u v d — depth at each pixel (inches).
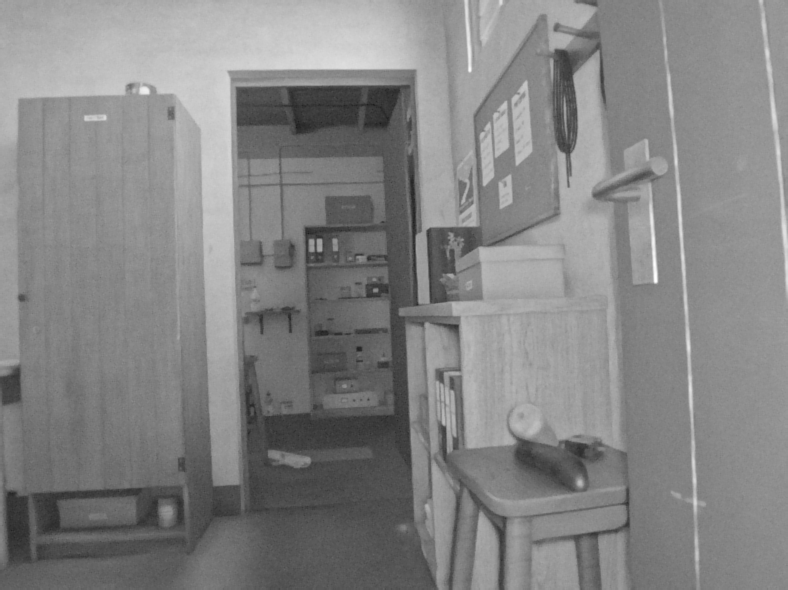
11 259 93.76
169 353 80.09
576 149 50.31
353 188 203.60
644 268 23.07
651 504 23.31
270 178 200.54
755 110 16.80
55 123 79.62
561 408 45.08
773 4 15.77
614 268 44.36
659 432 22.64
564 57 48.25
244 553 79.98
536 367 45.00
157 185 80.86
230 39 99.36
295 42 100.60
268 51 100.01
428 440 68.92
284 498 104.60
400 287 120.85
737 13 17.23
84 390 78.58
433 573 64.33
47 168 79.25
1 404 76.86
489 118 75.79
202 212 97.40
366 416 186.99
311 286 200.54
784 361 16.14
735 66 17.51
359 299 188.34
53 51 95.90
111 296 79.53
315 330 195.35
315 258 188.10
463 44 90.46
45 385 78.01
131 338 79.59
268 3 100.37
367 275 202.85
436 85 103.08
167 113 81.43
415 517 80.31
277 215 200.28
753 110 16.88
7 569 75.27
